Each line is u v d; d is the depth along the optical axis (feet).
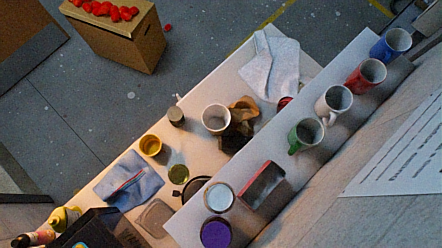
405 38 2.827
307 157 2.800
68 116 7.325
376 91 2.968
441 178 0.966
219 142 3.934
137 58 6.830
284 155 2.804
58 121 7.292
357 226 1.191
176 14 8.050
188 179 4.041
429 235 0.801
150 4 6.193
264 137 2.846
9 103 7.402
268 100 4.319
